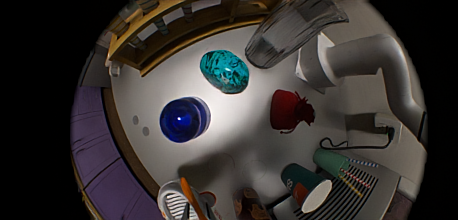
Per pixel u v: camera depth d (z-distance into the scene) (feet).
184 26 0.401
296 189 0.710
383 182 0.405
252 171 0.897
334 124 1.067
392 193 0.238
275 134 0.876
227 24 0.545
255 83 0.748
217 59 0.462
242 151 0.835
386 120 0.493
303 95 0.871
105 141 1.509
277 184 1.007
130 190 1.981
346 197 0.622
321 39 0.539
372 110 0.717
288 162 0.978
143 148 0.616
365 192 0.509
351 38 0.476
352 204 0.526
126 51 0.224
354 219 0.405
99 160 1.014
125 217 1.089
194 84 0.643
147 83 0.530
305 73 0.776
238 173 0.868
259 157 0.884
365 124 0.894
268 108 0.814
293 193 0.736
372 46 0.175
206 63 0.473
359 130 1.026
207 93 0.681
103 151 1.312
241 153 0.836
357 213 0.425
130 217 1.289
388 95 0.266
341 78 0.662
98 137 1.159
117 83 0.401
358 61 0.340
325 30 0.682
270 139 0.874
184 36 0.491
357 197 0.539
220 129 0.758
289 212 0.836
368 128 0.862
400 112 0.185
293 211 0.825
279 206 0.950
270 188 0.996
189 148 0.726
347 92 0.979
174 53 0.530
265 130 0.846
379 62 0.198
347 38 0.521
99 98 1.180
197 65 0.615
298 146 0.969
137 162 2.700
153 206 2.636
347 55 0.388
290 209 0.860
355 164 0.816
